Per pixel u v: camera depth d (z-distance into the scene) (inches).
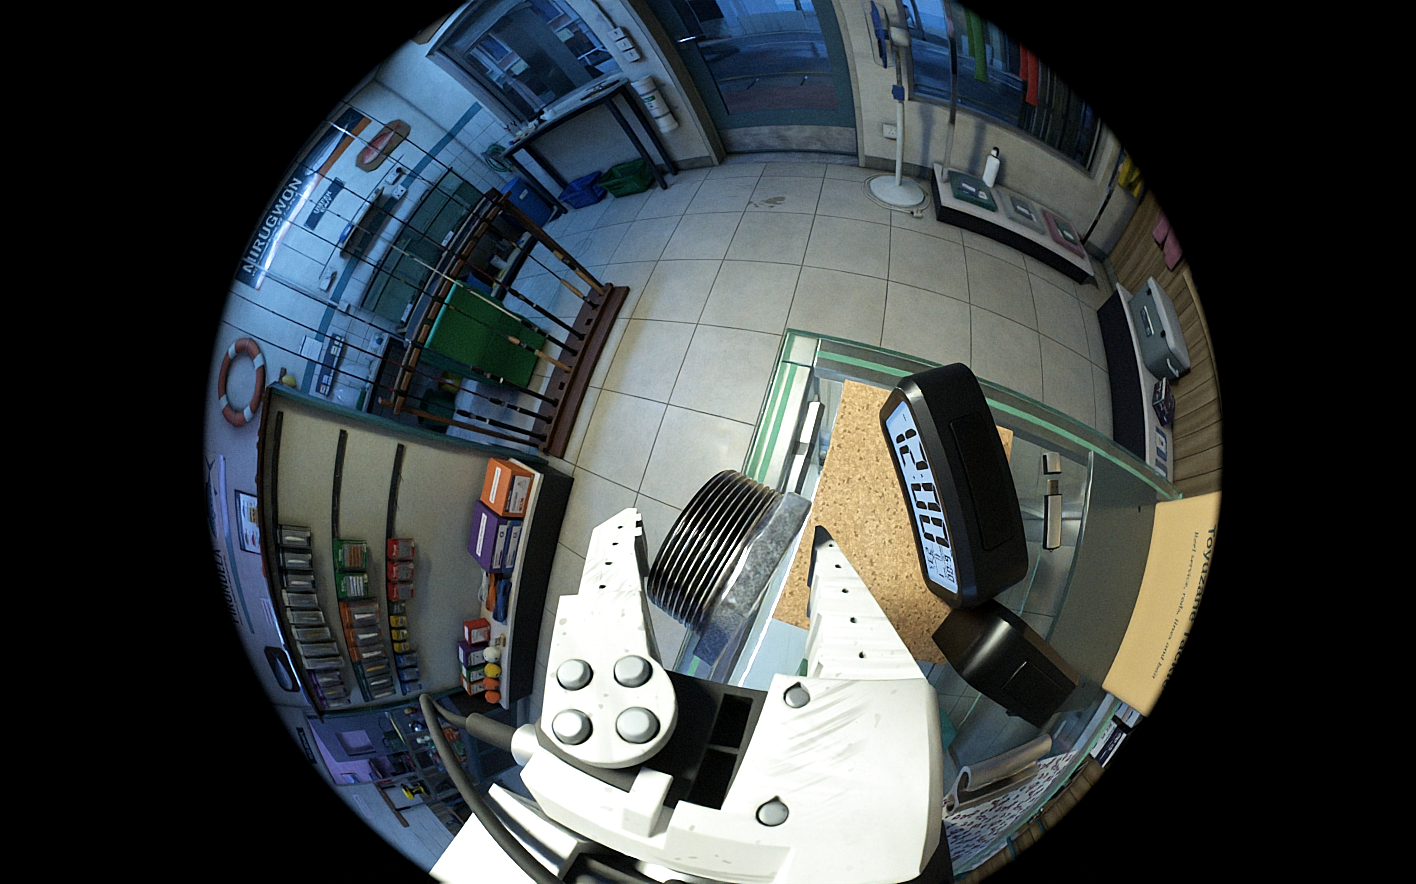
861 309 44.69
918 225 43.01
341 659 15.36
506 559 44.68
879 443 8.05
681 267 58.30
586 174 72.35
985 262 37.37
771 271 51.29
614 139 56.83
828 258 48.11
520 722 50.45
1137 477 3.60
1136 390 15.86
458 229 57.28
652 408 53.80
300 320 25.02
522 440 55.93
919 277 41.92
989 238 37.15
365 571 24.85
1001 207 30.90
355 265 37.96
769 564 3.10
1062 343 30.03
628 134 47.82
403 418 73.54
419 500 35.34
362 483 25.24
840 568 3.03
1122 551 3.58
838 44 19.26
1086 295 26.60
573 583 53.21
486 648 43.62
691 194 63.23
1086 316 26.97
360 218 28.93
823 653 2.03
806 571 8.10
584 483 55.99
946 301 39.75
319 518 17.68
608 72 33.83
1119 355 20.00
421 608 35.38
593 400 58.83
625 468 53.47
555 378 62.52
